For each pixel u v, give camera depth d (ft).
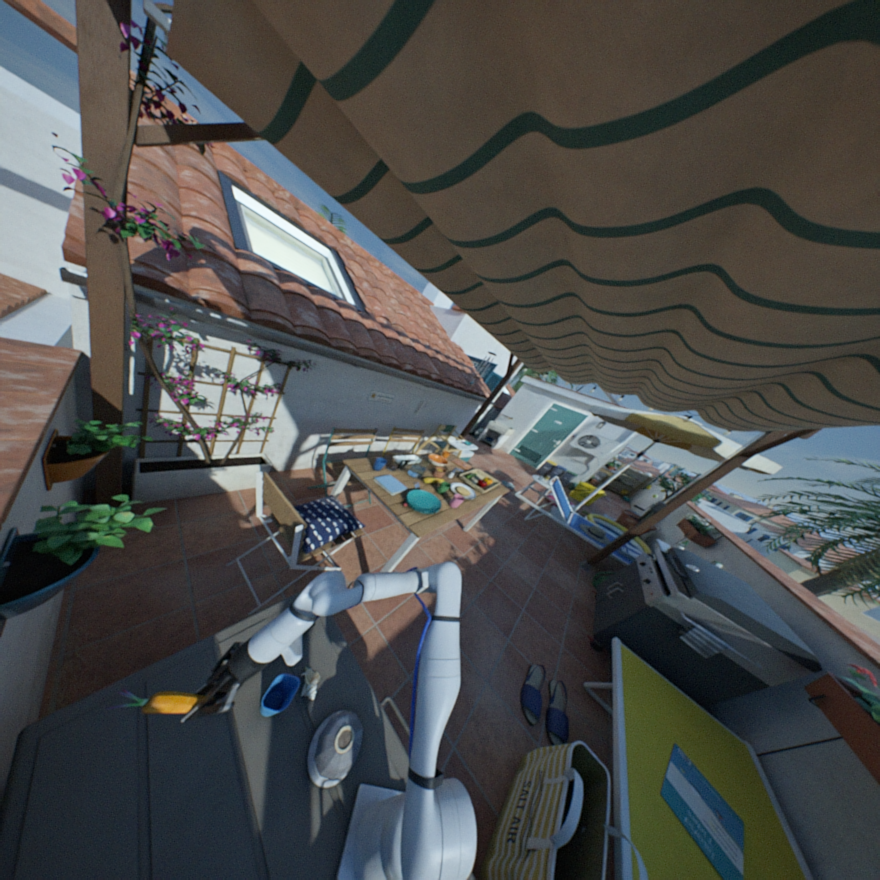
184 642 2.971
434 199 1.896
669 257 1.740
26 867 1.132
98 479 3.472
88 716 1.540
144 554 3.678
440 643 1.718
